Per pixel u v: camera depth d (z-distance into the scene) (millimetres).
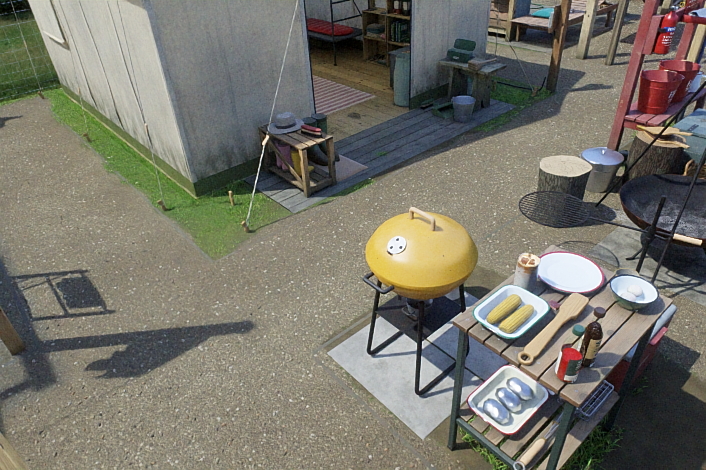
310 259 3271
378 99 5565
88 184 4323
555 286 1780
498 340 1620
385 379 2443
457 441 2158
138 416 2357
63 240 3627
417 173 4140
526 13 7233
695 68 3872
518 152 4343
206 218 3759
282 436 2227
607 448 2092
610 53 6016
